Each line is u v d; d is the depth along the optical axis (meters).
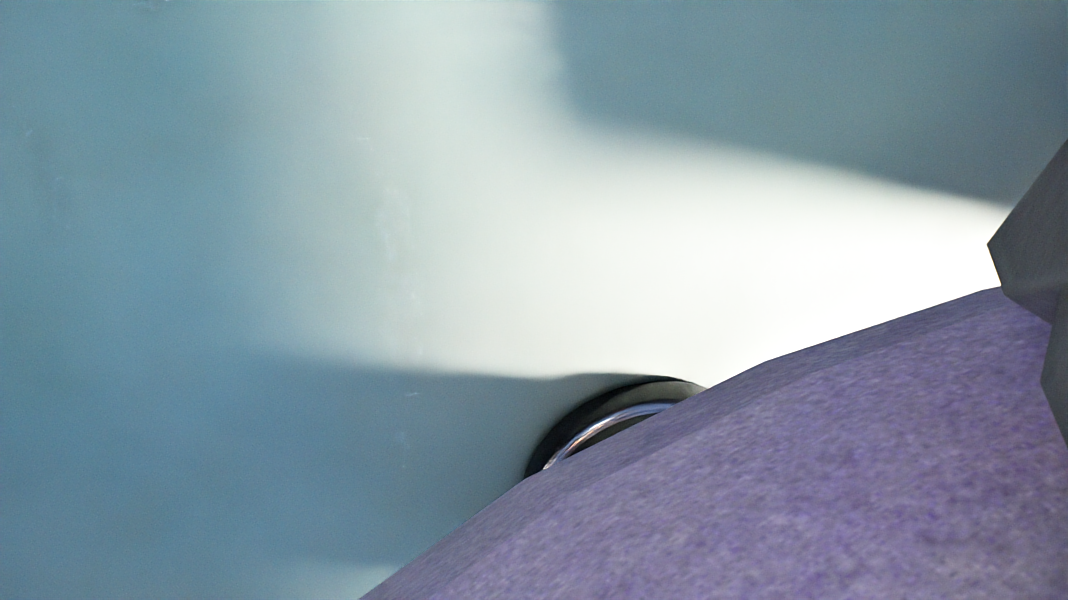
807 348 0.086
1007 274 0.063
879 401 0.077
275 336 0.254
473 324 0.258
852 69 0.251
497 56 0.243
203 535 0.265
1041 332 0.080
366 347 0.257
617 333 0.262
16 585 0.263
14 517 0.259
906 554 0.070
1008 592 0.069
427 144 0.246
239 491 0.263
